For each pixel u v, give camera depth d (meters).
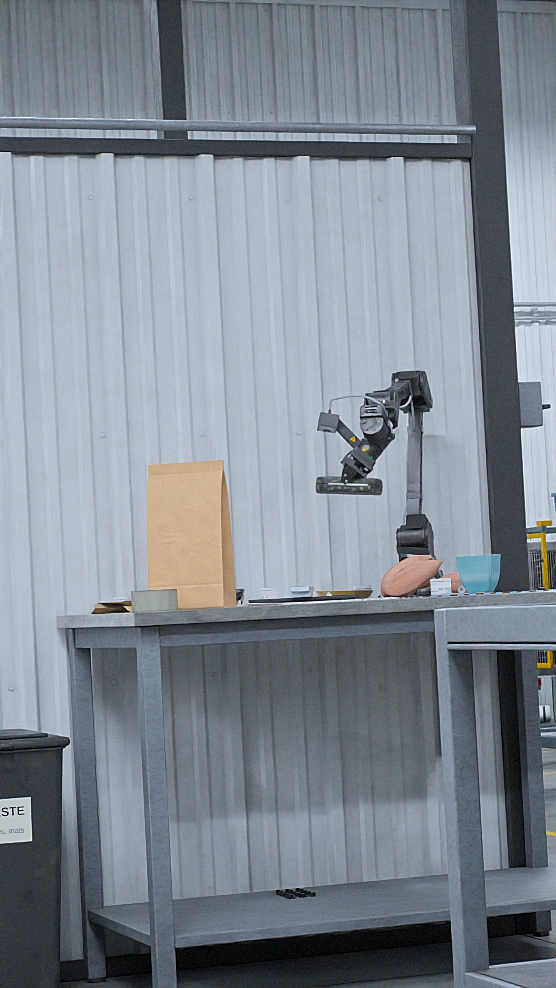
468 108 6.448
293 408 6.249
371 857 6.238
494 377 6.418
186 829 6.088
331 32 14.402
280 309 6.246
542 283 14.767
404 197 6.364
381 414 5.646
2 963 5.510
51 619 6.006
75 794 5.999
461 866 2.506
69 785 5.989
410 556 6.320
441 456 6.369
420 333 6.378
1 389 5.999
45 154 6.072
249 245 6.236
